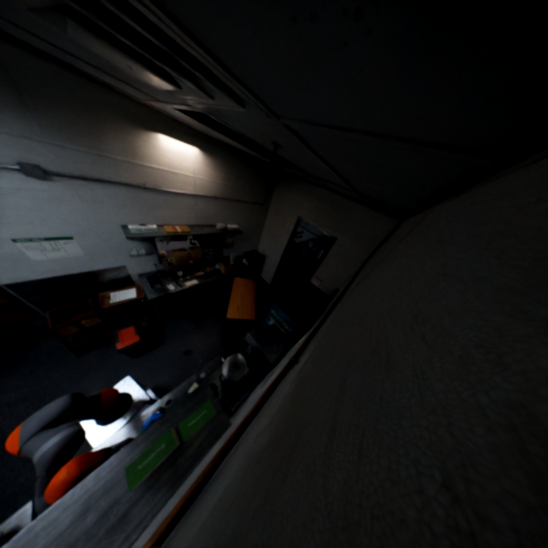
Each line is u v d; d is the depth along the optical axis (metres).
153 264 2.254
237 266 3.108
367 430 0.084
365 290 0.441
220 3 0.152
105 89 1.085
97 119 1.142
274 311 1.591
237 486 0.165
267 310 1.685
